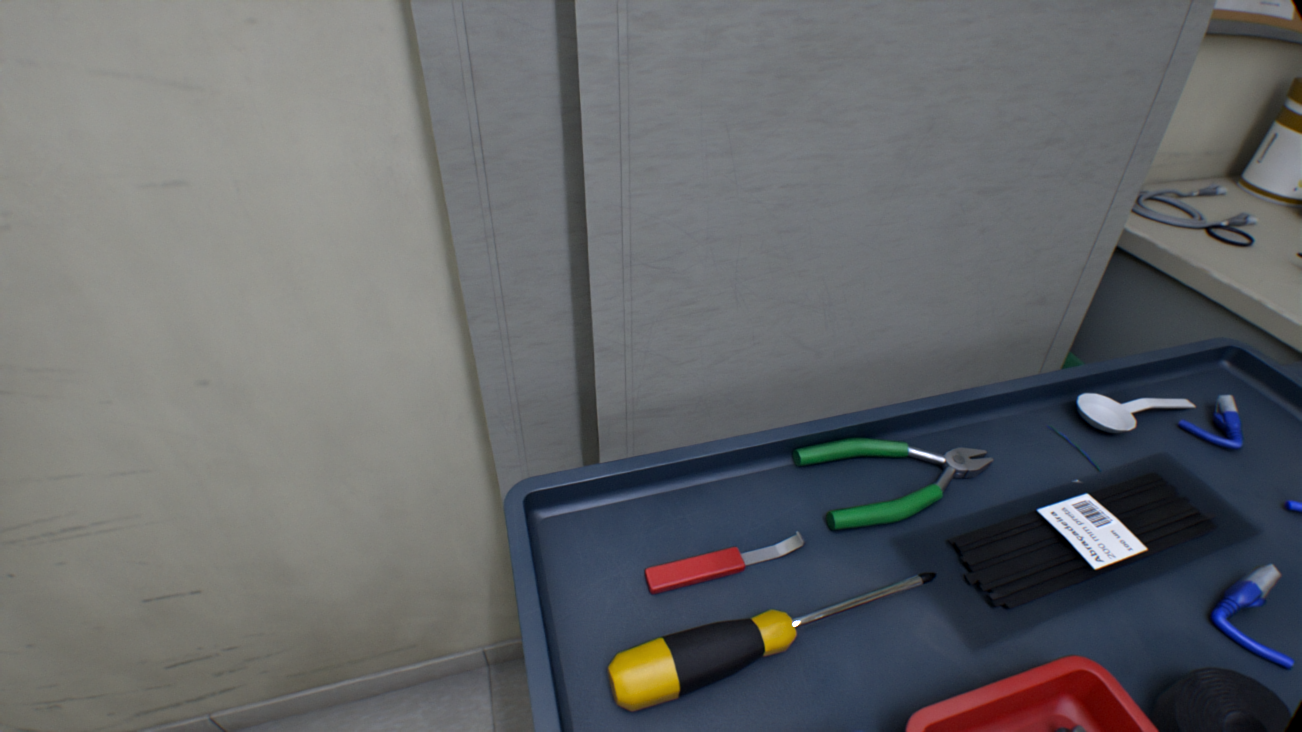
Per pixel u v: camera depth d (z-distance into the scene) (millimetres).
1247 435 452
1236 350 510
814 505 392
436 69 400
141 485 634
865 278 533
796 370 569
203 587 760
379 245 543
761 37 398
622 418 540
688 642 293
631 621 328
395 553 823
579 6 359
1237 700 279
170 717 925
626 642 319
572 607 333
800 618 316
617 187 426
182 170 460
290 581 799
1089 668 285
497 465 618
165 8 395
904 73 440
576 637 320
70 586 696
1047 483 411
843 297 537
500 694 1050
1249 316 564
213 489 665
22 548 641
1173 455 434
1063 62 472
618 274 463
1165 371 504
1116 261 689
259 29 418
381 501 751
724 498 395
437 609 937
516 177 457
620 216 438
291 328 570
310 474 691
